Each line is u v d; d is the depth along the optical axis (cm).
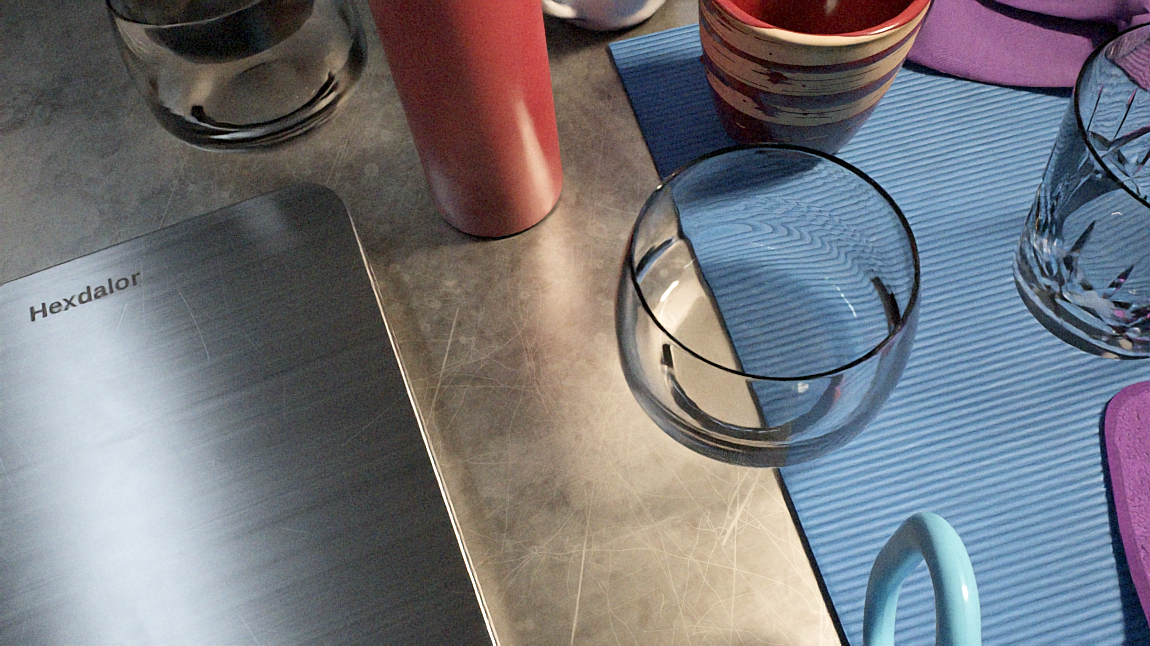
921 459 29.7
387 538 27.8
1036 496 28.9
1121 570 27.6
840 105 31.8
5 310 32.8
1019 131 36.2
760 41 29.8
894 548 21.4
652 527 29.5
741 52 30.7
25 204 37.9
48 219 37.4
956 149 36.0
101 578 27.6
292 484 28.8
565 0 38.3
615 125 38.0
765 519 29.4
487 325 33.6
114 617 27.0
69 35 43.0
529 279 34.5
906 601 27.5
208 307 32.4
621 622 28.0
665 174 36.2
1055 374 30.9
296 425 29.8
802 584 28.3
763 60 30.3
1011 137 36.1
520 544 29.4
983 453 29.7
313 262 33.0
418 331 33.7
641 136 37.7
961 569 17.7
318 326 31.7
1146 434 29.4
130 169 38.5
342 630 26.5
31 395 31.0
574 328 33.3
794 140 33.8
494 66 28.0
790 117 32.4
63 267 33.6
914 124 36.7
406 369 32.9
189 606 27.1
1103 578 27.5
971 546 28.2
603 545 29.3
